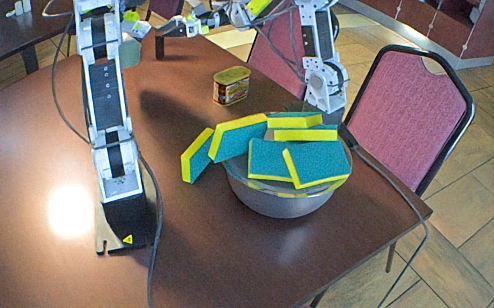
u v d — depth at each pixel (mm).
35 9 1344
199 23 828
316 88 866
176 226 777
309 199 731
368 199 888
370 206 879
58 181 794
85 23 482
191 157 776
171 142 890
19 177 786
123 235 738
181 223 782
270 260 771
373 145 1296
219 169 866
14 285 662
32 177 791
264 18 790
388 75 1127
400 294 1699
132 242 733
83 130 882
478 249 1909
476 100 2743
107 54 539
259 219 814
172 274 726
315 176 681
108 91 585
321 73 835
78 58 1065
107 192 687
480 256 1888
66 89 968
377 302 1662
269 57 1389
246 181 694
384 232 849
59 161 823
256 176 690
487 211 2066
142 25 748
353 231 836
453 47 2767
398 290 1707
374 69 1170
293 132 681
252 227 802
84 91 606
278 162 688
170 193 815
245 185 719
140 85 998
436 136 1111
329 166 695
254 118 687
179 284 719
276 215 770
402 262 1781
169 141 891
